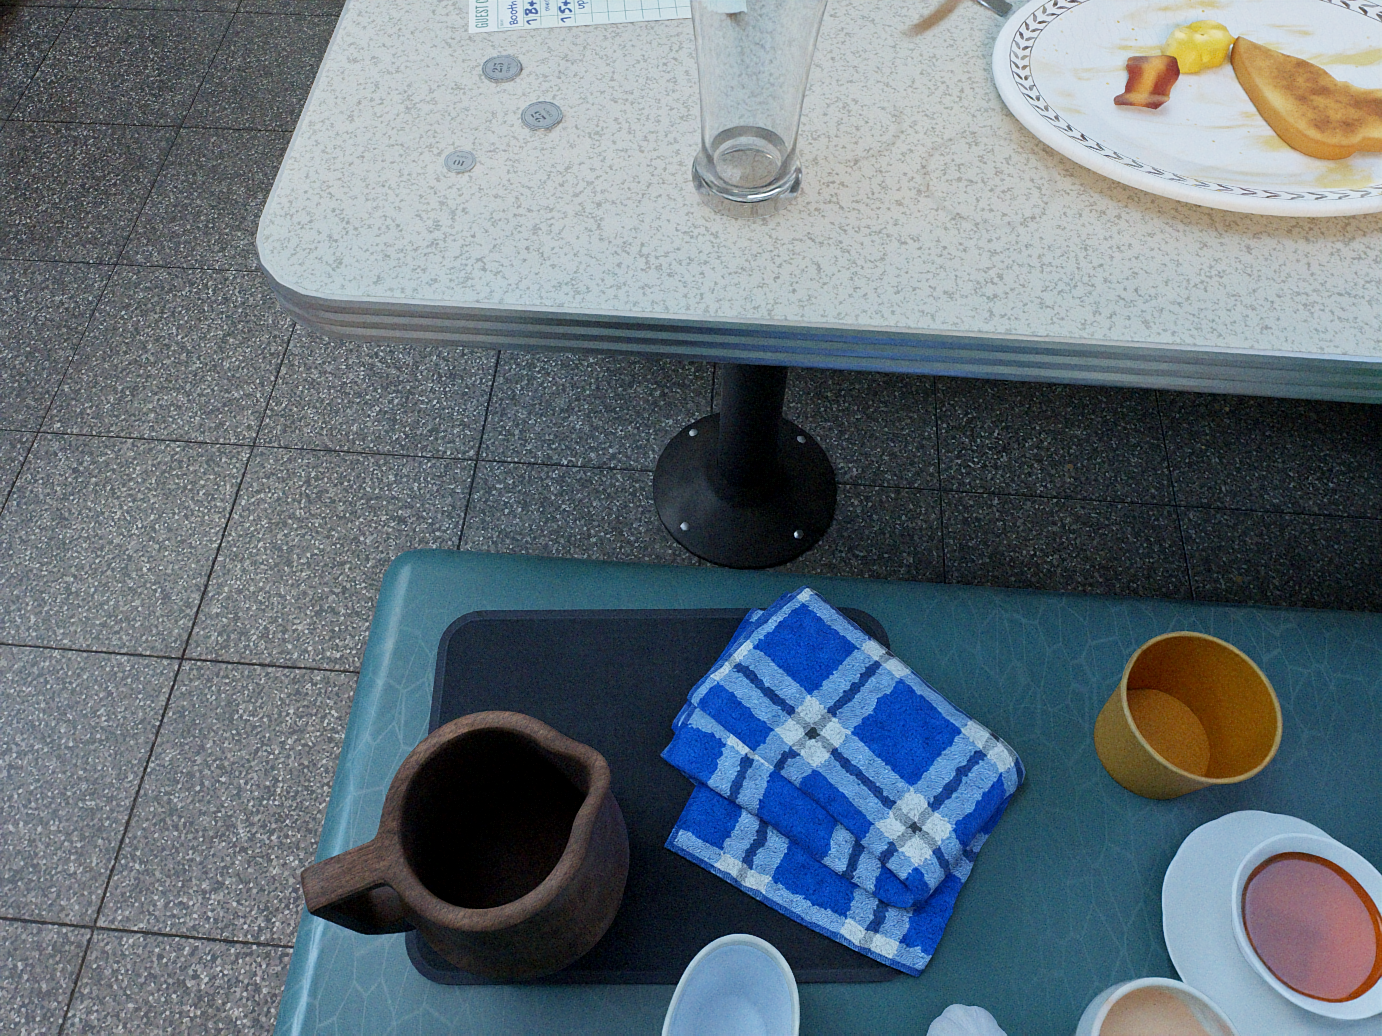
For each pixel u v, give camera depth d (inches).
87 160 65.00
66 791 45.16
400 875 19.42
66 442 54.34
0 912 42.63
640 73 23.98
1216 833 25.83
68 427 54.80
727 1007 24.29
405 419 54.94
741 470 48.79
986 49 24.37
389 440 54.28
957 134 22.91
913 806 25.49
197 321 58.37
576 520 51.84
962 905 25.63
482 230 21.52
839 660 27.46
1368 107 21.86
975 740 26.27
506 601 29.81
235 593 49.91
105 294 59.42
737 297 20.58
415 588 30.03
